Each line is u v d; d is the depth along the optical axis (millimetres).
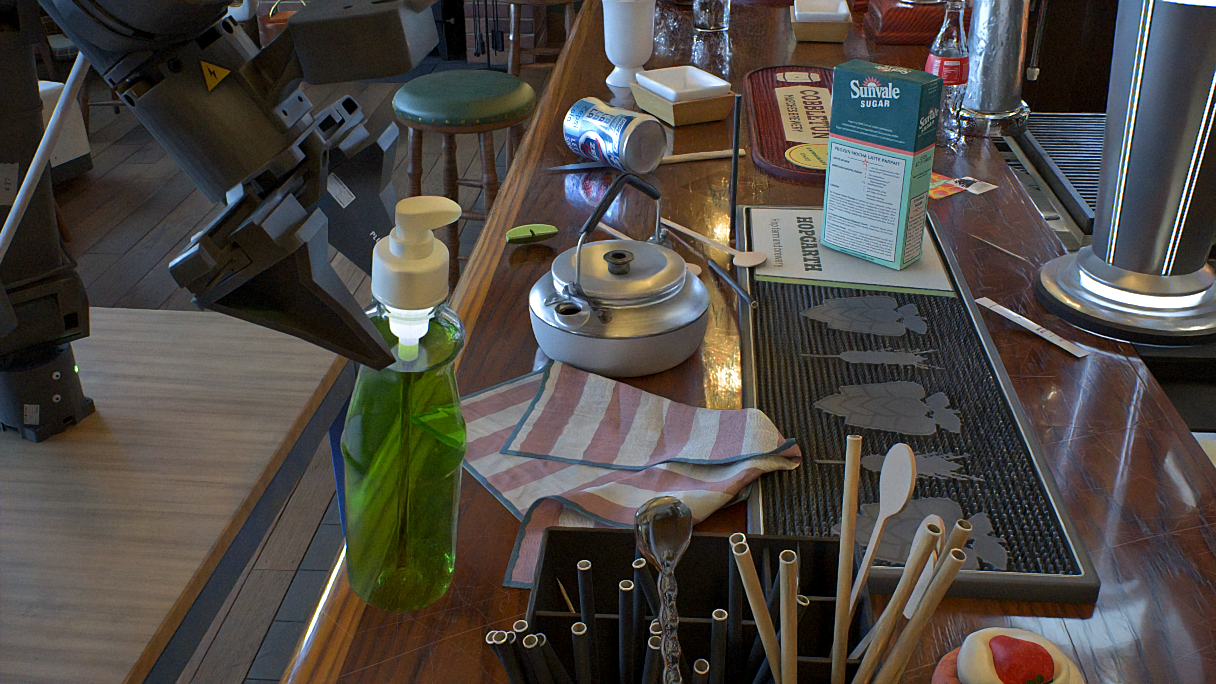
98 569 742
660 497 298
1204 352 965
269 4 5823
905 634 444
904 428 842
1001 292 1070
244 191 479
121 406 921
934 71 1402
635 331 907
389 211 546
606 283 920
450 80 2757
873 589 700
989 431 839
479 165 4523
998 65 1445
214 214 4093
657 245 990
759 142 1451
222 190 484
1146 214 968
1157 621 677
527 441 851
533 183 1339
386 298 513
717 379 933
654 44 1917
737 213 1215
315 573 2346
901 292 1043
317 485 2618
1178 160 936
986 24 1440
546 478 810
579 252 900
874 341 961
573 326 914
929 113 1024
